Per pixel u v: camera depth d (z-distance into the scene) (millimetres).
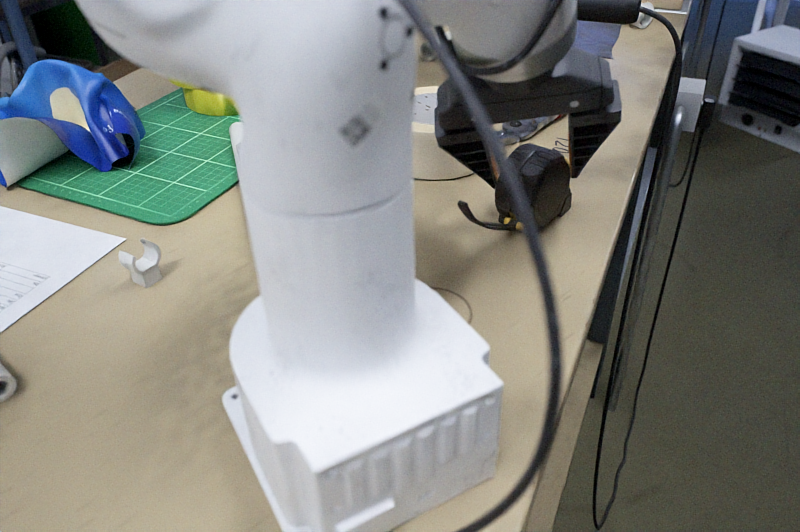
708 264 1966
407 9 226
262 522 364
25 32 1896
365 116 262
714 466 1400
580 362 1414
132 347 478
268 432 317
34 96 673
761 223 2134
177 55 277
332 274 301
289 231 290
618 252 1320
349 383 338
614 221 597
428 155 646
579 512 1321
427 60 934
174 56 279
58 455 403
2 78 2460
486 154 526
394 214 301
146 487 383
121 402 436
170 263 560
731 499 1337
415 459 335
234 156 681
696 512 1315
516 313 499
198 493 379
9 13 1850
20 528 364
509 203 560
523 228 216
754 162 2461
